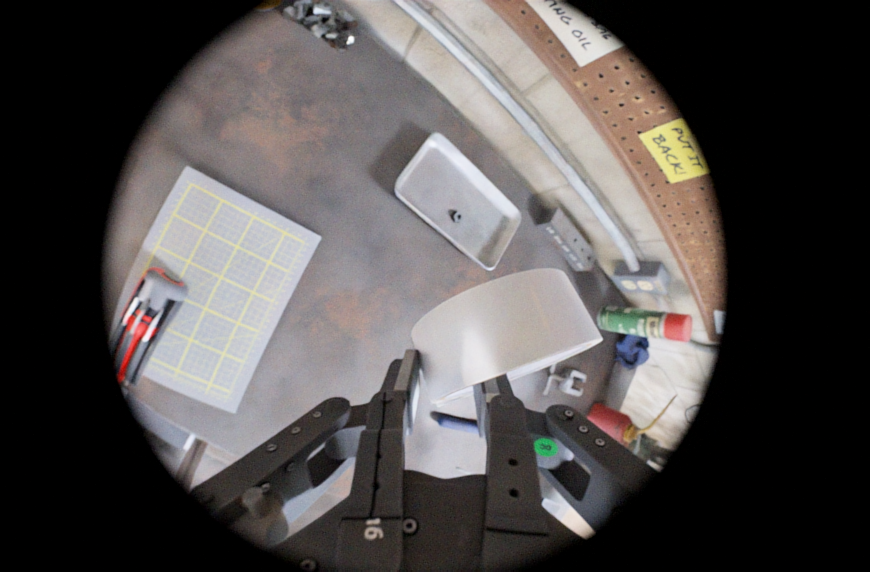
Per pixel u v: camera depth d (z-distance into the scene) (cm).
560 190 56.5
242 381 38.2
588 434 7.6
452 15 36.4
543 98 41.0
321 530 5.3
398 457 6.8
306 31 40.6
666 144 32.4
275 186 40.0
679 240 44.5
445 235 47.6
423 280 49.5
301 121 41.1
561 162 47.8
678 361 86.5
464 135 52.4
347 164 44.0
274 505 6.4
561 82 34.9
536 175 57.0
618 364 73.6
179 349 34.9
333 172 43.2
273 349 40.3
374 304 46.1
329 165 43.0
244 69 37.4
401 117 47.4
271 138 39.5
